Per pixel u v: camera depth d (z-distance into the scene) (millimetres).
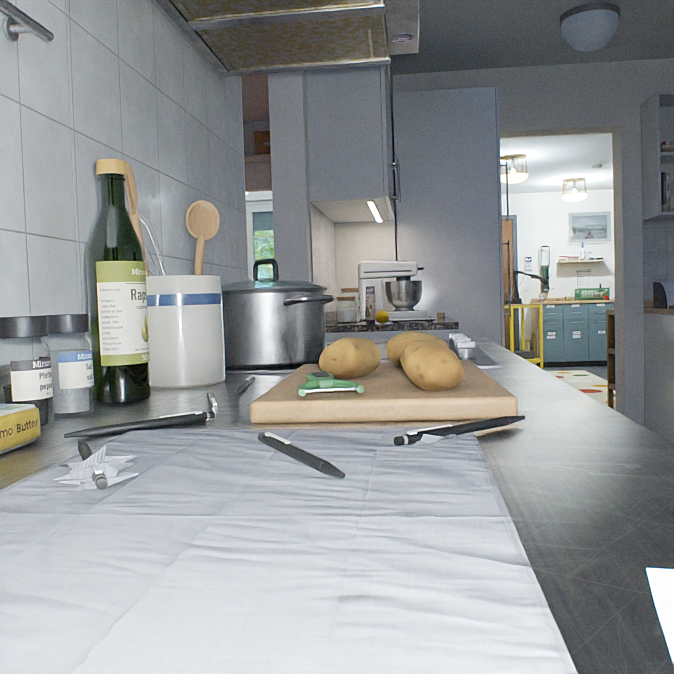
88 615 232
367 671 192
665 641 203
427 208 3740
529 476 397
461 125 3690
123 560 283
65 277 852
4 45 728
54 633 219
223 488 391
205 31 1336
